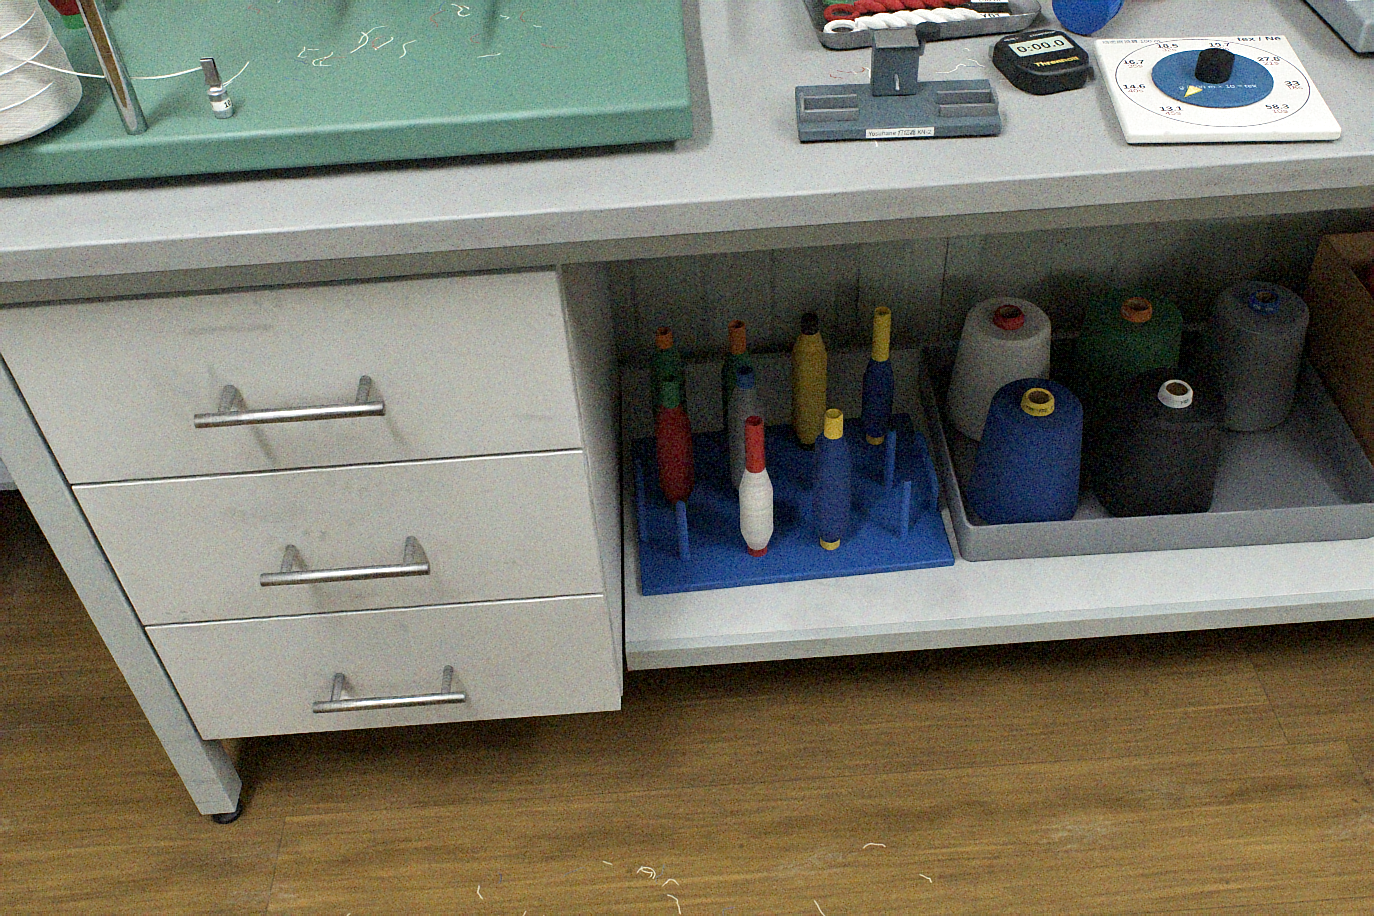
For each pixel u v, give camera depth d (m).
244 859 1.466
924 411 1.707
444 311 1.028
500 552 1.217
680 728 1.565
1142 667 1.596
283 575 1.165
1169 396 1.447
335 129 0.949
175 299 1.008
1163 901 1.375
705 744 1.547
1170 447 1.439
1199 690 1.568
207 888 1.442
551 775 1.526
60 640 1.715
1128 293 1.602
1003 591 1.477
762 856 1.436
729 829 1.463
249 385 1.068
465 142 0.961
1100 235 1.778
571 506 1.181
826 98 0.990
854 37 1.077
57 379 1.054
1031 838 1.436
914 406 1.715
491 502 1.172
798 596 1.487
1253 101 0.964
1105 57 1.032
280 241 0.940
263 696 1.344
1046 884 1.396
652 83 0.970
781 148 0.980
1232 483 1.577
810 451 1.644
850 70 1.065
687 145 0.990
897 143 0.977
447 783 1.525
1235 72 0.995
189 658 1.297
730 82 1.060
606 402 1.485
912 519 1.549
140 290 1.003
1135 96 0.984
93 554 1.189
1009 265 1.804
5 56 0.903
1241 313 1.562
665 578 1.501
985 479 1.506
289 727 1.381
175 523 1.170
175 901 1.432
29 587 1.788
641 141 0.968
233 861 1.465
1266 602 1.446
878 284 1.815
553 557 1.225
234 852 1.473
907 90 1.000
